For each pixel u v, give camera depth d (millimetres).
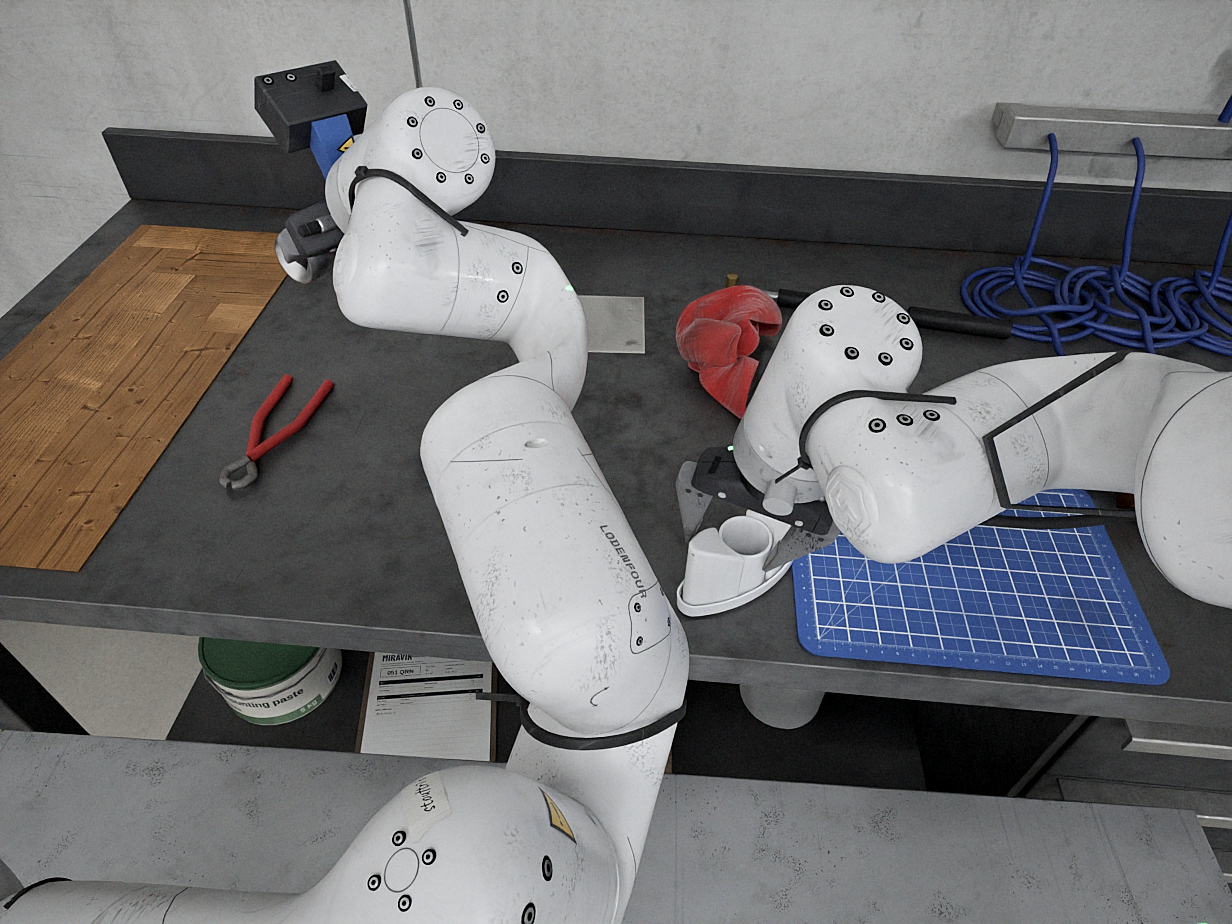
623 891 377
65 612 688
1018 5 934
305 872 646
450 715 1346
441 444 395
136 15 1028
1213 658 659
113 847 656
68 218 1251
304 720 1339
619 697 354
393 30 1013
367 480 782
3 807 677
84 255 1062
